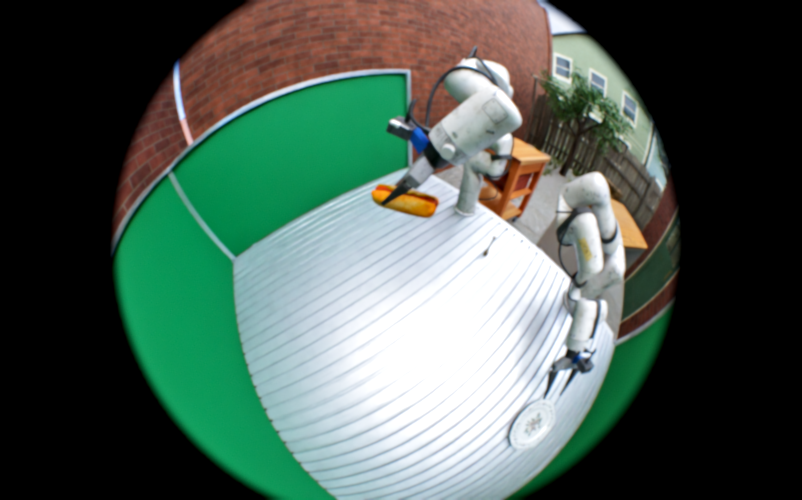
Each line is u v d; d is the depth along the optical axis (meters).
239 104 0.635
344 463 0.202
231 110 0.619
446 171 2.572
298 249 0.725
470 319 0.508
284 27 0.337
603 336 0.304
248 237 0.713
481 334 0.462
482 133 0.184
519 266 0.598
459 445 0.239
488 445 0.215
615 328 0.697
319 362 0.430
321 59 0.761
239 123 0.385
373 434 0.287
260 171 0.581
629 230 0.508
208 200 0.458
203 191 0.418
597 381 0.188
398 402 0.355
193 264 0.350
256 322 0.500
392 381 0.406
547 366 0.339
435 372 0.406
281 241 0.755
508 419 0.262
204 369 0.180
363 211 0.843
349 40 0.720
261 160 0.555
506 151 0.482
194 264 0.356
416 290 0.577
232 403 0.188
